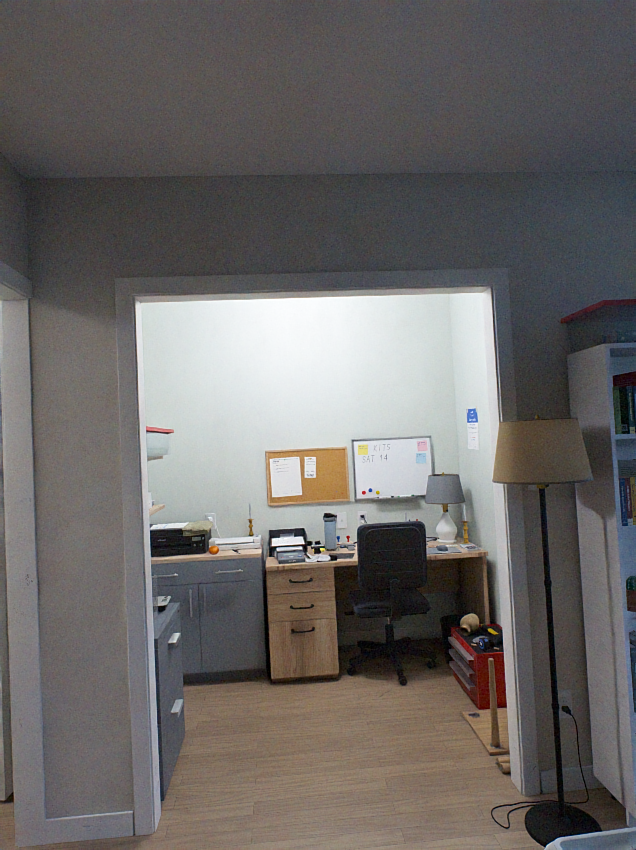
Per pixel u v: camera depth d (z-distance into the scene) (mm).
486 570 3606
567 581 2372
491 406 2451
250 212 2334
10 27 1462
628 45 1650
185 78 1704
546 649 2353
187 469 4088
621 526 2088
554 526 2378
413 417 4231
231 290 2300
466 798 2313
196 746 2821
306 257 2344
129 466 2240
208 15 1457
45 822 2162
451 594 4198
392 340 4244
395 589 3423
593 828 2072
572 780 2326
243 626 3563
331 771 2551
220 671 3541
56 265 2265
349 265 2357
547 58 1692
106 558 2232
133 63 1625
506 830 2114
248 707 3214
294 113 1915
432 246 2388
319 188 2361
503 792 2339
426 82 1781
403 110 1929
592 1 1472
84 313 2265
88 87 1722
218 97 1805
